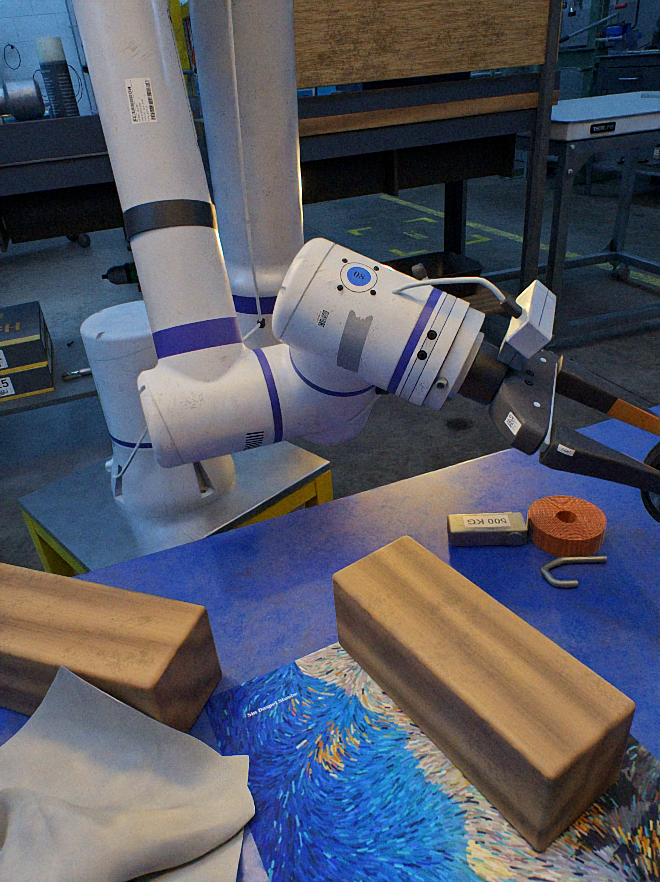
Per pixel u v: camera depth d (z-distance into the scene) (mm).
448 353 526
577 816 452
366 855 448
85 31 579
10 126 1448
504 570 683
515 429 510
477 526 713
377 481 1766
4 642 527
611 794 471
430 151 1936
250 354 640
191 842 442
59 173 1528
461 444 1898
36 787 511
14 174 1497
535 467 844
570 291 2986
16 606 563
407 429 2000
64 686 512
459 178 2009
